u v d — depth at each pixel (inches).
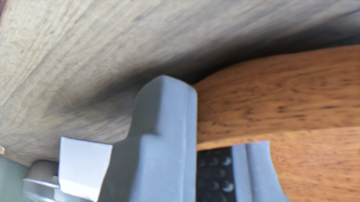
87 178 6.96
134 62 3.89
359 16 2.29
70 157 7.71
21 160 16.00
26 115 7.84
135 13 3.07
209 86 2.60
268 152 1.98
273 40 2.78
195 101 2.40
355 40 2.49
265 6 2.49
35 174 12.42
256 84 2.08
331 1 2.26
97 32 3.58
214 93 2.41
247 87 2.13
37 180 11.67
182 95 2.44
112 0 3.02
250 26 2.73
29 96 6.43
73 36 3.82
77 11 3.35
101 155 7.42
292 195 3.44
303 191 3.38
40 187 11.33
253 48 2.96
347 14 2.31
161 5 2.86
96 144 7.79
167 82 2.63
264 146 2.00
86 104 5.75
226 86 2.35
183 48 3.32
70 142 8.18
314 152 3.33
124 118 5.75
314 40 2.63
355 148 3.01
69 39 3.92
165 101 2.46
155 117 2.41
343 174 3.12
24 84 5.90
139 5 2.95
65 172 7.33
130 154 2.27
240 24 2.75
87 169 7.19
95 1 3.11
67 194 10.65
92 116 6.24
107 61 4.09
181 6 2.79
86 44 3.89
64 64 4.59
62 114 6.78
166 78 2.70
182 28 3.04
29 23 3.89
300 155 3.45
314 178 3.33
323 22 2.44
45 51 4.42
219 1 2.59
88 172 7.10
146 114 2.68
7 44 4.62
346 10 2.28
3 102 7.48
